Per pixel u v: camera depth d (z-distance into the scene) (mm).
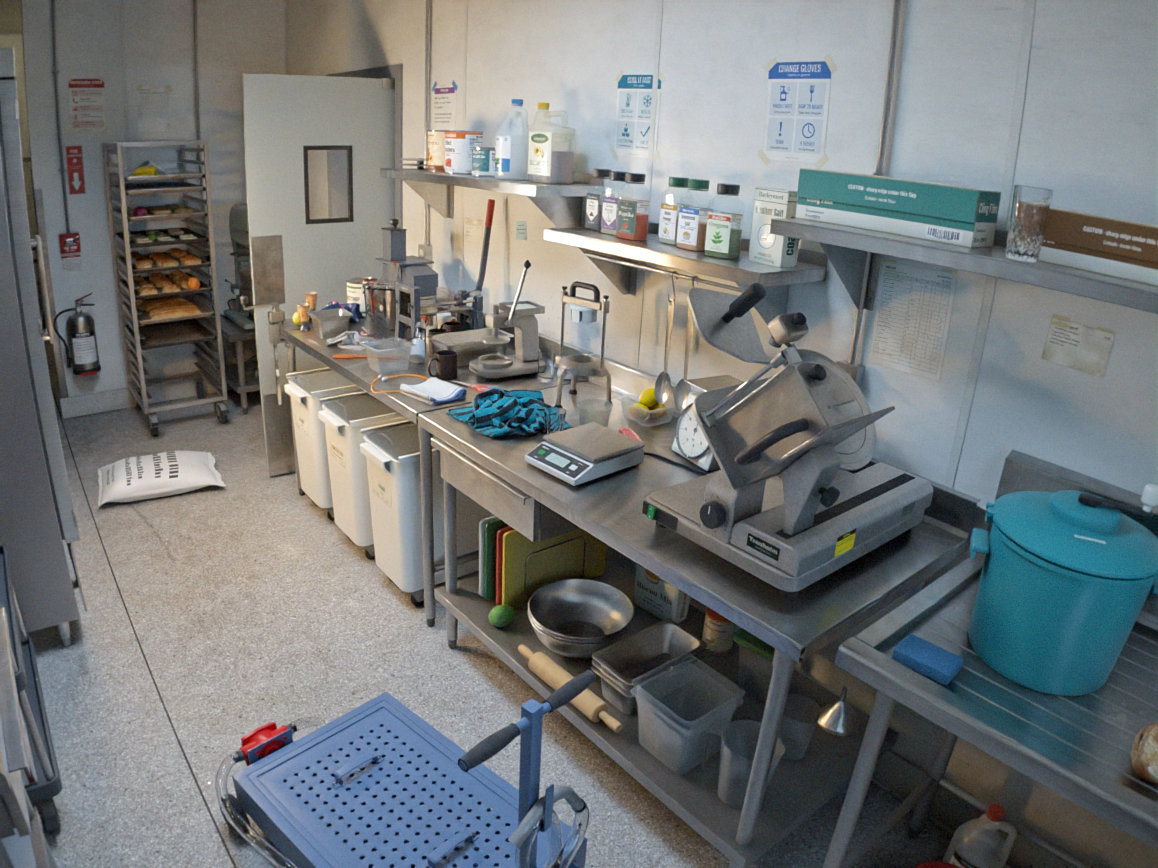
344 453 3209
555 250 3085
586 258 2945
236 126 4955
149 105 4568
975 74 1685
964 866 1791
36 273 6948
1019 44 1585
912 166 1869
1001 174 1693
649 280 2701
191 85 4688
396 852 1780
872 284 2024
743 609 1563
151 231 4703
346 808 1898
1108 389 1588
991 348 1799
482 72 3254
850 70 1945
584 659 2438
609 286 2871
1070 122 1538
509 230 3308
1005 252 1599
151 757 2207
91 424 4727
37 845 1558
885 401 2063
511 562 2602
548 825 1485
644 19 2477
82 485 3909
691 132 2422
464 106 3405
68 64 4188
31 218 6770
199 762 2213
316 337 3412
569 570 2794
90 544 3356
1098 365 1597
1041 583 1290
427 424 2515
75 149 4373
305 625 2926
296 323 3564
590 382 2962
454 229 3660
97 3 4170
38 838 1577
